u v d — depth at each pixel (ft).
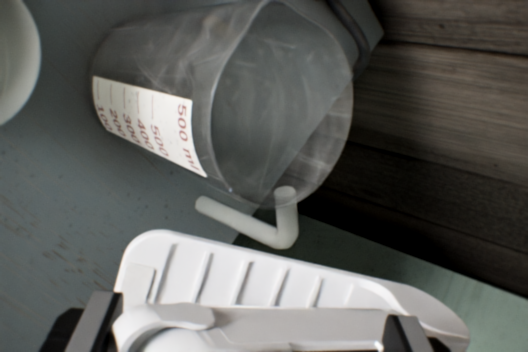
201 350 0.454
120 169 1.439
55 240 1.373
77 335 0.451
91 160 1.386
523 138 2.018
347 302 0.689
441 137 2.328
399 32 1.961
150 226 1.528
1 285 1.314
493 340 2.670
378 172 2.910
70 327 0.484
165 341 0.466
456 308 2.845
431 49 1.929
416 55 2.000
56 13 1.258
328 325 0.551
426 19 1.831
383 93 2.318
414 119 2.338
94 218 1.424
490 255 2.929
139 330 0.454
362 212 3.487
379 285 0.680
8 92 1.232
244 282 0.668
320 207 3.860
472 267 3.189
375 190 3.112
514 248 2.713
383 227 3.485
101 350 0.447
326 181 3.420
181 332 0.472
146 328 0.457
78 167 1.370
